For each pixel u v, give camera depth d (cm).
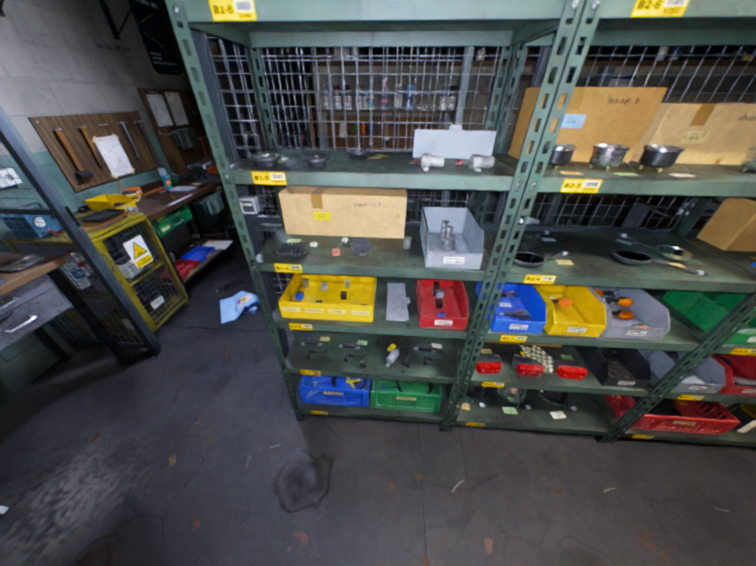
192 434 155.0
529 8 55.8
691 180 72.2
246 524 122.6
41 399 172.3
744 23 74.9
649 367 122.6
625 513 126.6
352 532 120.5
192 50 63.5
